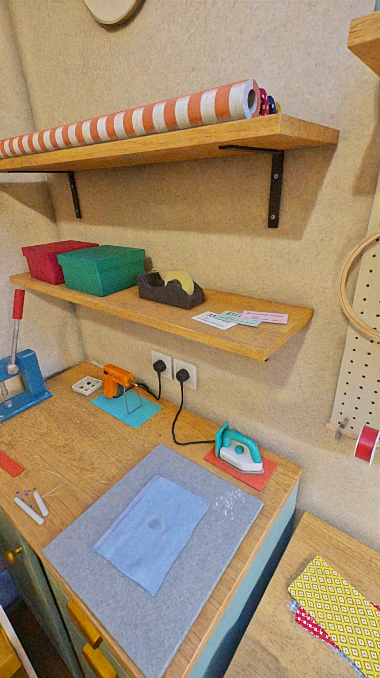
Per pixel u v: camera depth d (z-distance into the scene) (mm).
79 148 577
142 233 862
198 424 929
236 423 901
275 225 619
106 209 918
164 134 457
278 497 707
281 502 696
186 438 880
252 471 758
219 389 895
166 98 676
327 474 767
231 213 676
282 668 567
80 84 810
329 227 568
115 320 1094
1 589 1282
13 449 870
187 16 592
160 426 928
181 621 507
